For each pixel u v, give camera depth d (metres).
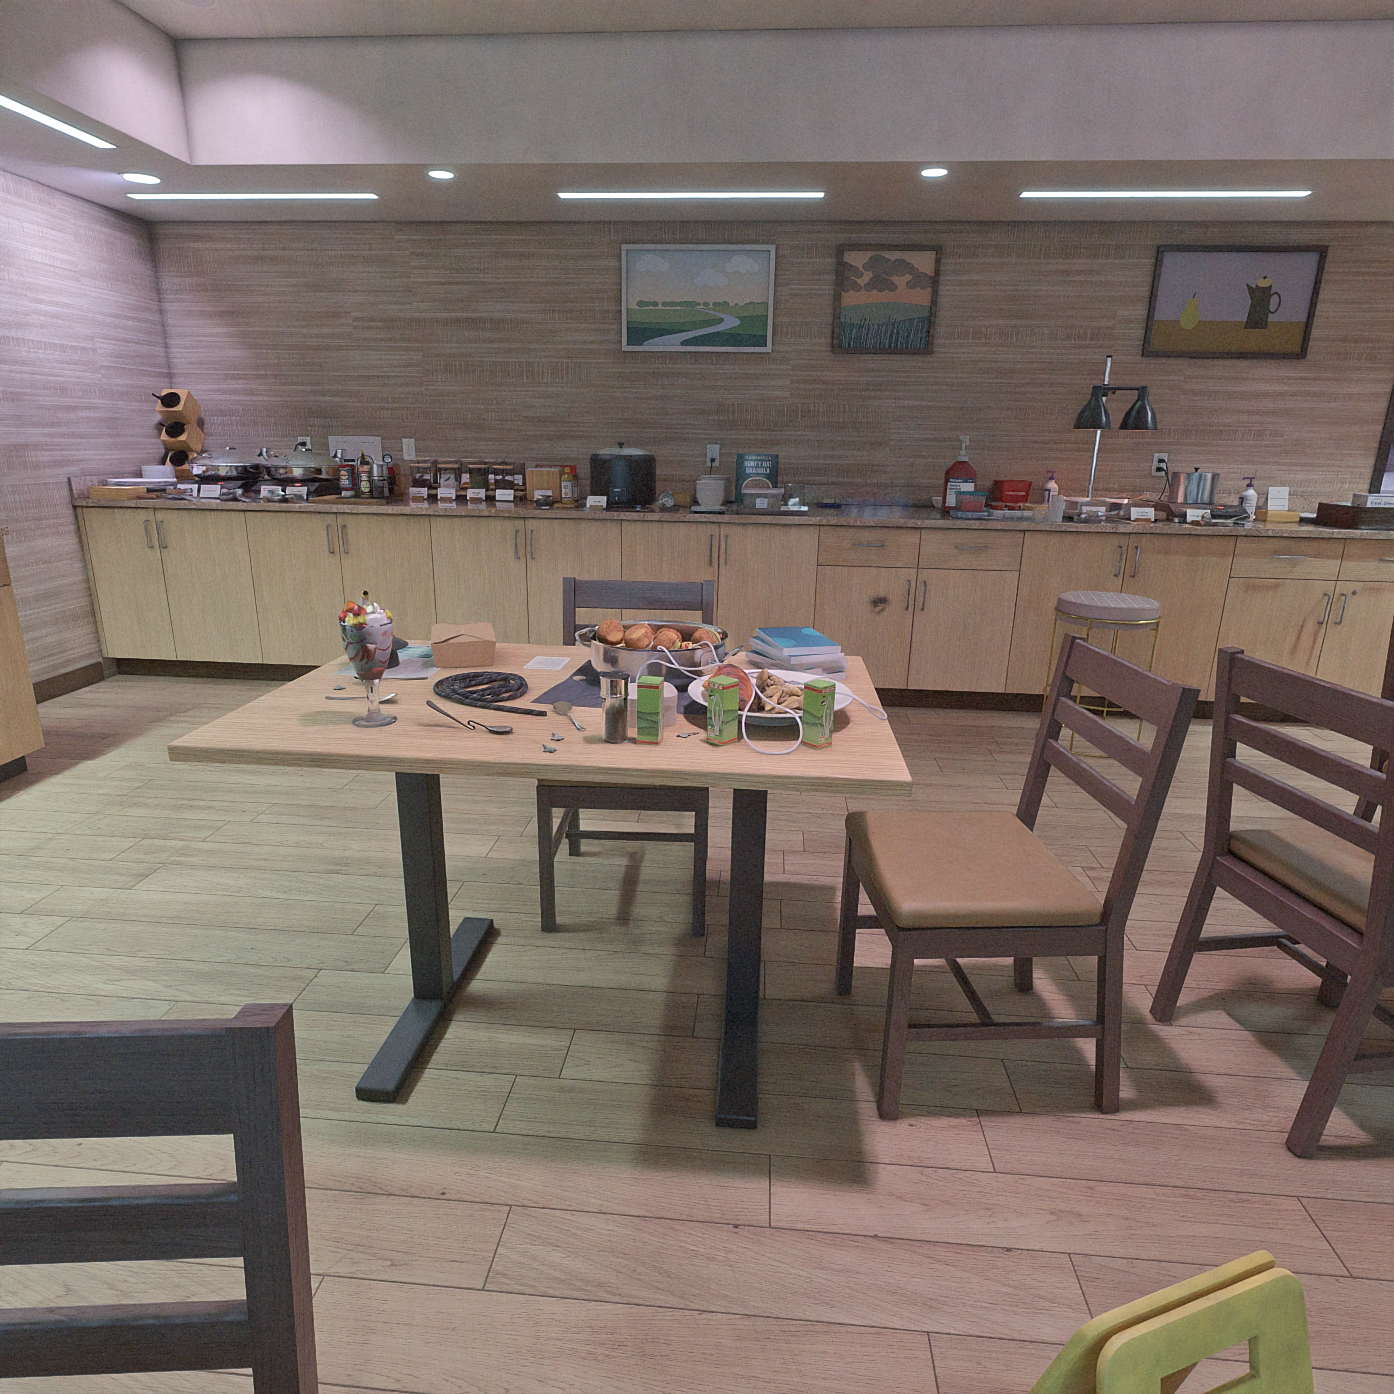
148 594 4.387
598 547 4.131
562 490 4.276
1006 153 3.424
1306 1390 0.713
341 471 4.236
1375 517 3.831
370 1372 1.215
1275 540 3.870
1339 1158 1.612
